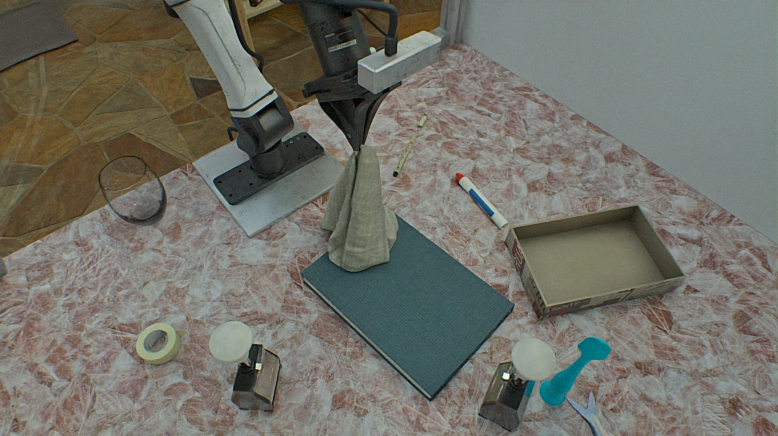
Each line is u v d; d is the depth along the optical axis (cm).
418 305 67.5
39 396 62.9
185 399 62.7
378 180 65.0
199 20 63.3
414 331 65.2
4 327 68.8
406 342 64.3
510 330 68.4
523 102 98.1
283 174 84.2
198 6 62.4
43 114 211.1
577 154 89.2
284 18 255.5
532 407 61.9
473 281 69.8
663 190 83.9
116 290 72.5
